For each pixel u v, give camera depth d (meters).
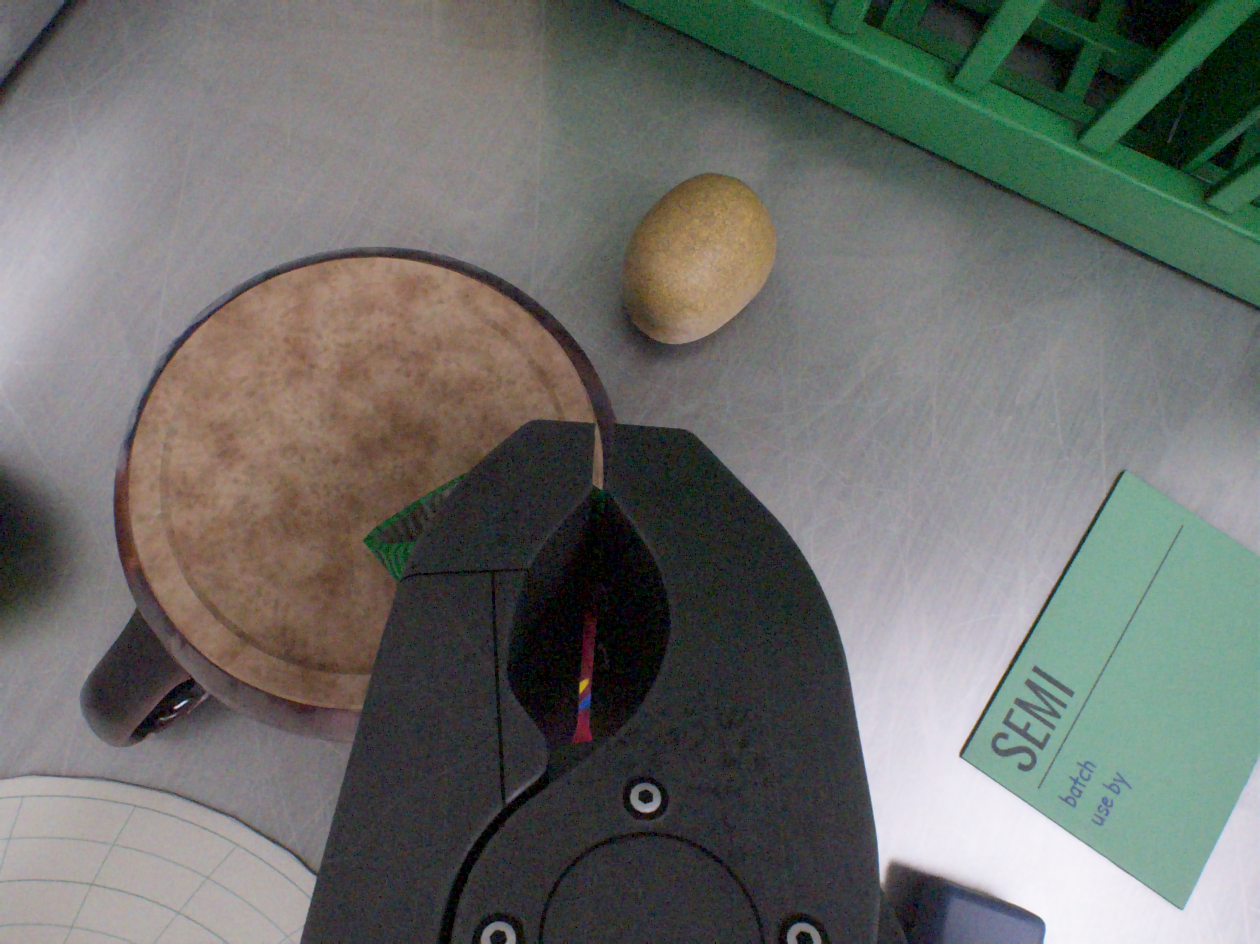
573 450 0.172
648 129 0.324
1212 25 0.242
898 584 0.296
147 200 0.308
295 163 0.314
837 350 0.311
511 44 0.328
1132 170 0.298
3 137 0.309
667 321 0.277
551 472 0.165
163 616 0.219
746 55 0.326
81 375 0.295
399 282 0.242
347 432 0.233
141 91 0.316
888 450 0.305
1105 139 0.291
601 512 0.200
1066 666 0.292
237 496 0.227
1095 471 0.308
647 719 0.123
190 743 0.274
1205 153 0.290
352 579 0.225
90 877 0.264
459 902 0.104
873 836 0.113
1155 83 0.265
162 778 0.272
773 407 0.306
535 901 0.105
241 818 0.271
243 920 0.264
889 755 0.285
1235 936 0.280
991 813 0.283
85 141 0.311
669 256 0.266
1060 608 0.296
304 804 0.272
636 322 0.291
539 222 0.314
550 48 0.328
